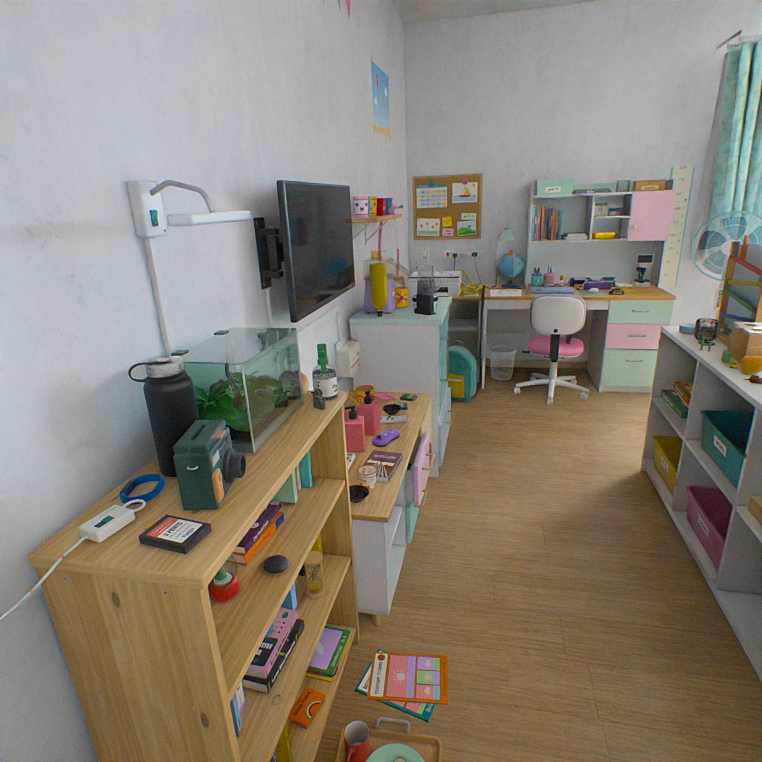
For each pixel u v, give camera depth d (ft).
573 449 9.767
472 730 4.677
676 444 8.492
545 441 10.131
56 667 2.899
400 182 12.677
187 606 2.499
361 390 7.928
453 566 6.779
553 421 11.014
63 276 2.854
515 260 12.910
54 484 2.843
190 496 2.892
